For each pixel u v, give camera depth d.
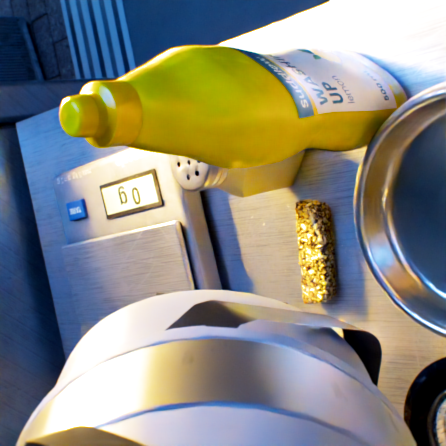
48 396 0.121
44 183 0.773
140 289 0.624
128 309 0.163
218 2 1.750
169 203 0.589
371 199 0.438
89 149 0.704
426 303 0.428
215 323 0.120
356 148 0.437
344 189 0.501
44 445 0.087
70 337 0.794
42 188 0.778
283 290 0.559
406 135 0.423
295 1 1.590
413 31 0.443
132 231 0.618
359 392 0.113
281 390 0.101
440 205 0.422
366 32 0.466
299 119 0.367
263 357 0.109
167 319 0.151
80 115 0.305
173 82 0.337
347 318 0.520
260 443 0.088
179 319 0.122
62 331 0.804
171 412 0.095
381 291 0.495
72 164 0.730
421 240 0.436
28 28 2.368
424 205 0.430
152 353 0.112
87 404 0.104
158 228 0.591
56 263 0.786
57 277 0.790
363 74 0.432
